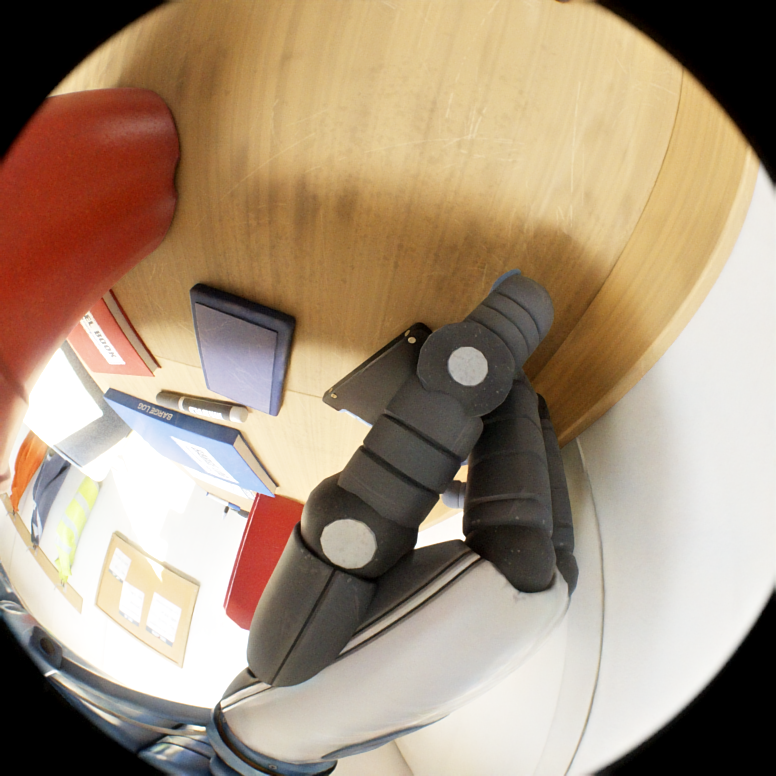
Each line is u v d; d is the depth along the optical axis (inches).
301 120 2.52
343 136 2.76
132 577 25.40
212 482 22.00
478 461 2.58
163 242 4.22
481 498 2.16
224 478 15.88
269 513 17.98
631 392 3.25
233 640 25.57
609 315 3.54
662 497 2.09
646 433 2.75
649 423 2.73
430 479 2.14
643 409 2.91
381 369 6.22
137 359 7.11
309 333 6.03
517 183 2.92
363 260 4.48
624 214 2.57
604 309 3.68
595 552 2.94
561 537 2.21
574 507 3.92
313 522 2.11
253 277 4.96
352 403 7.44
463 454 2.29
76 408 11.22
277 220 3.97
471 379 2.25
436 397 2.25
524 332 2.39
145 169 2.06
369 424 8.18
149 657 15.77
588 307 4.19
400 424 2.28
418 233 3.94
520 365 2.53
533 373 5.89
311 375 7.19
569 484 4.29
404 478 2.14
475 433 2.30
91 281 2.25
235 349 6.07
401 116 2.43
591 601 2.44
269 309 5.43
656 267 2.30
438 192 3.34
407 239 4.06
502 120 2.17
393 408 2.37
